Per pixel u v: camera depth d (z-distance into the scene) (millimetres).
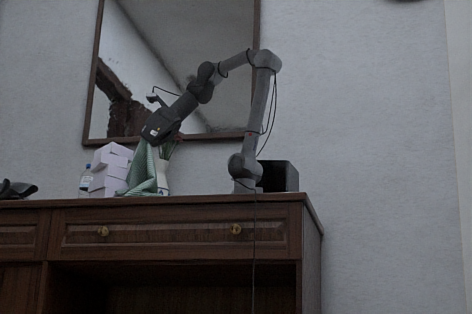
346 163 2424
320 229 2269
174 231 1996
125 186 2160
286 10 2689
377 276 2269
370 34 2570
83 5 2928
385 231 2312
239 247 1934
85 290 2291
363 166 2406
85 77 2802
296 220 1921
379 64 2521
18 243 2108
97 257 2023
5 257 2094
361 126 2457
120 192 2116
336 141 2460
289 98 2559
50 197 2653
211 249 1951
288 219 1928
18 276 2085
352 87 2515
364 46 2559
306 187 2428
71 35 2889
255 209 1922
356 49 2563
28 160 2732
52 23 2934
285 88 2577
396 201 2338
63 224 2086
